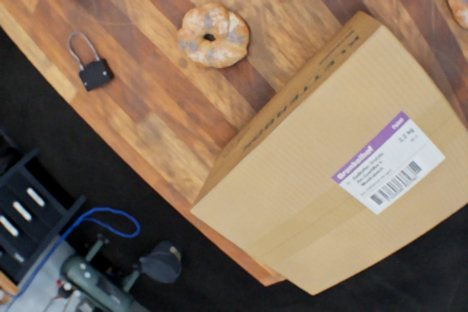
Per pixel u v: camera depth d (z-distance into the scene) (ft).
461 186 0.904
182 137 1.630
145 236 6.621
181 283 7.333
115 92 1.572
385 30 0.726
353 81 0.830
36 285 6.510
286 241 1.224
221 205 1.196
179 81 1.460
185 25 1.235
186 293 7.554
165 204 5.908
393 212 1.033
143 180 5.707
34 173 6.533
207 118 1.536
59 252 7.475
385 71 0.788
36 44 1.508
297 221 1.154
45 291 6.614
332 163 0.989
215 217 1.239
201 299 7.552
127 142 1.735
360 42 0.796
